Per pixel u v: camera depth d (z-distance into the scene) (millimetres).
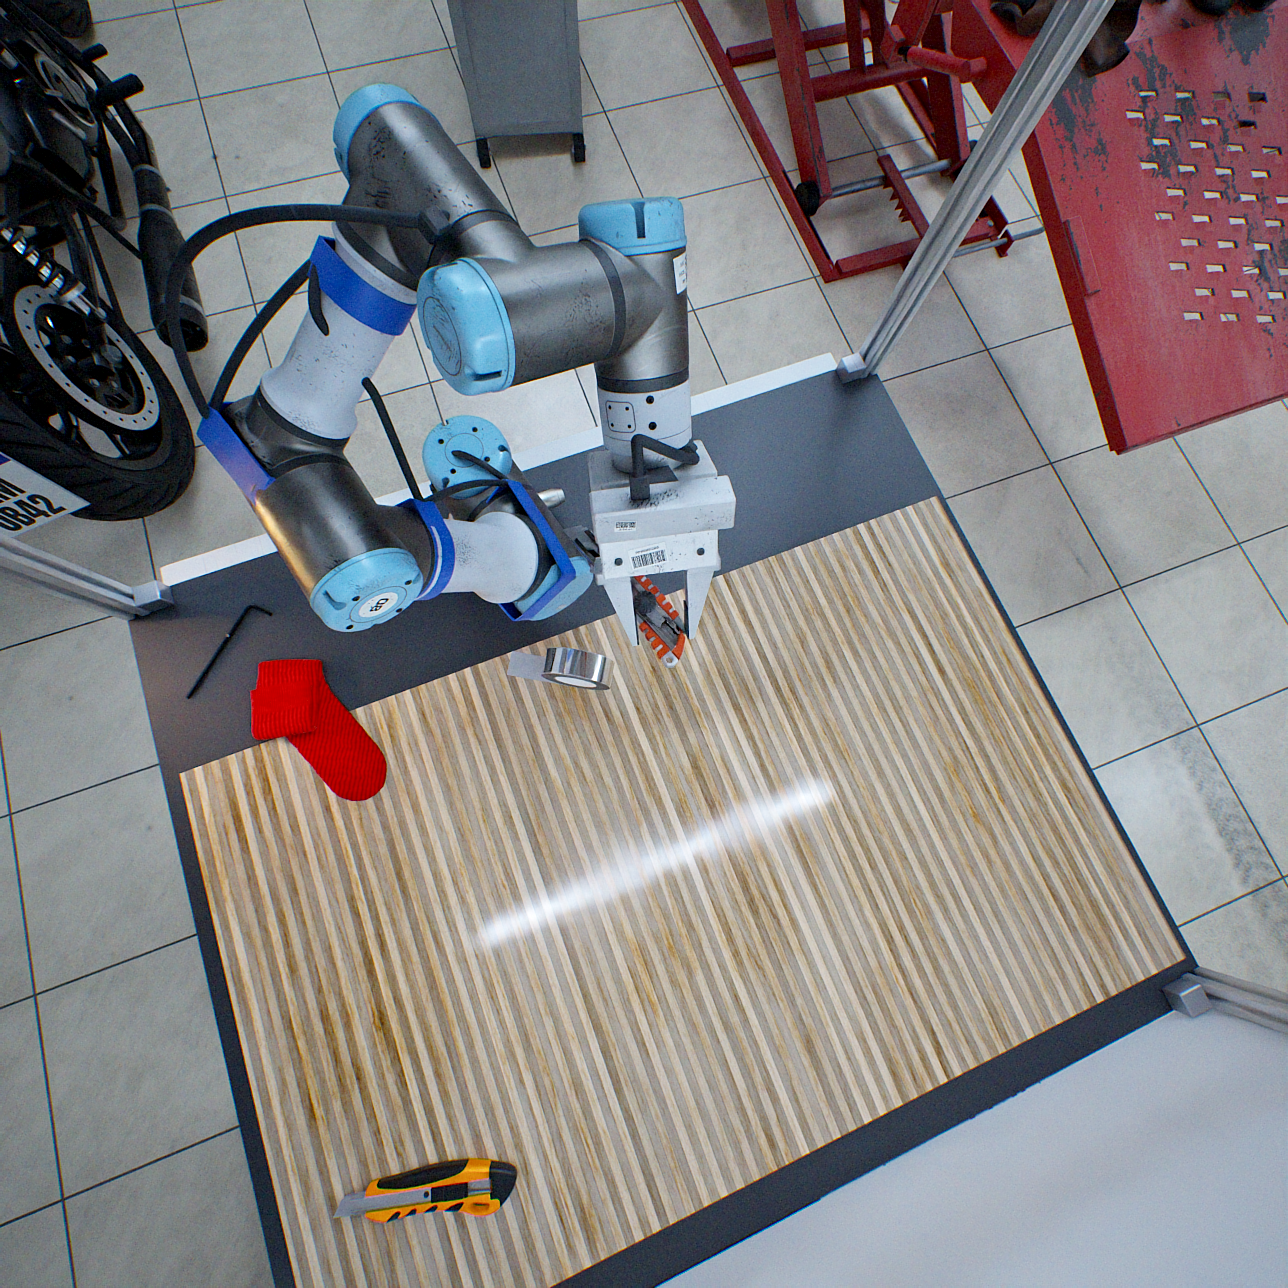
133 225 1820
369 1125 660
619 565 457
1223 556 1751
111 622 1541
